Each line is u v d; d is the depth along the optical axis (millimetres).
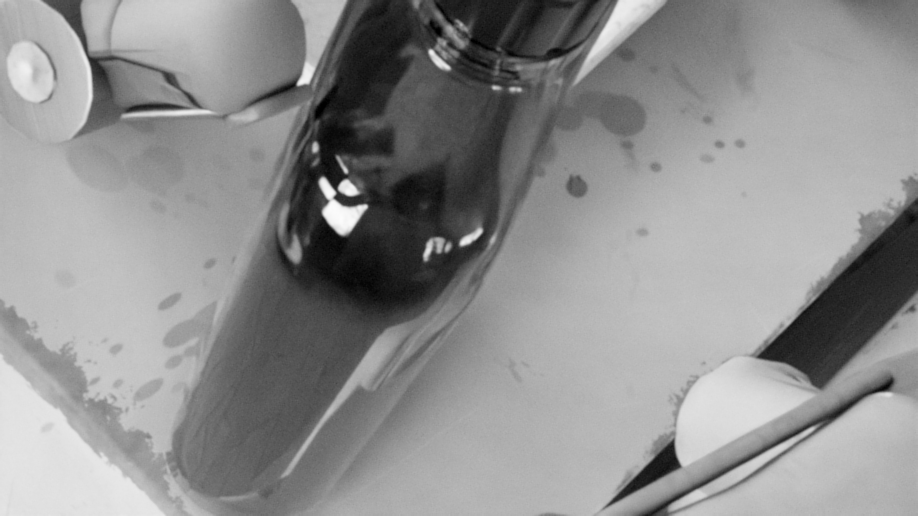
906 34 587
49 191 508
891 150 576
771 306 553
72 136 275
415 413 519
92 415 496
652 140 556
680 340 543
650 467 993
